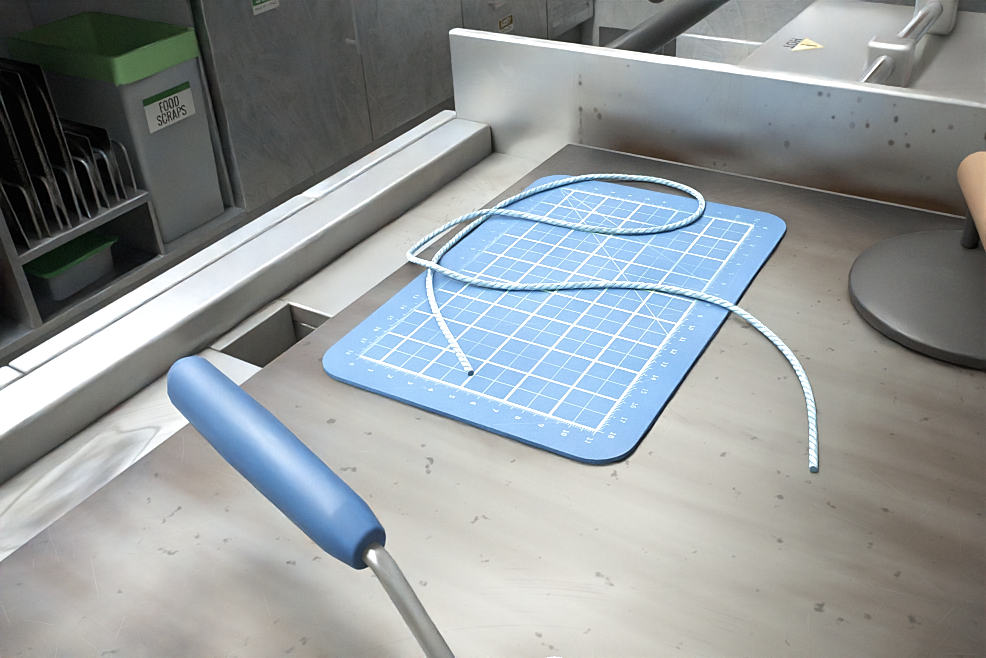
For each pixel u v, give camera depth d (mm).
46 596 399
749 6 1159
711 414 473
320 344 543
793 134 660
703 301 554
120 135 2113
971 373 489
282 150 2429
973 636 358
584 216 649
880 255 567
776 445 452
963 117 596
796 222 632
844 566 389
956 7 850
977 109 589
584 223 641
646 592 383
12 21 2424
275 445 364
